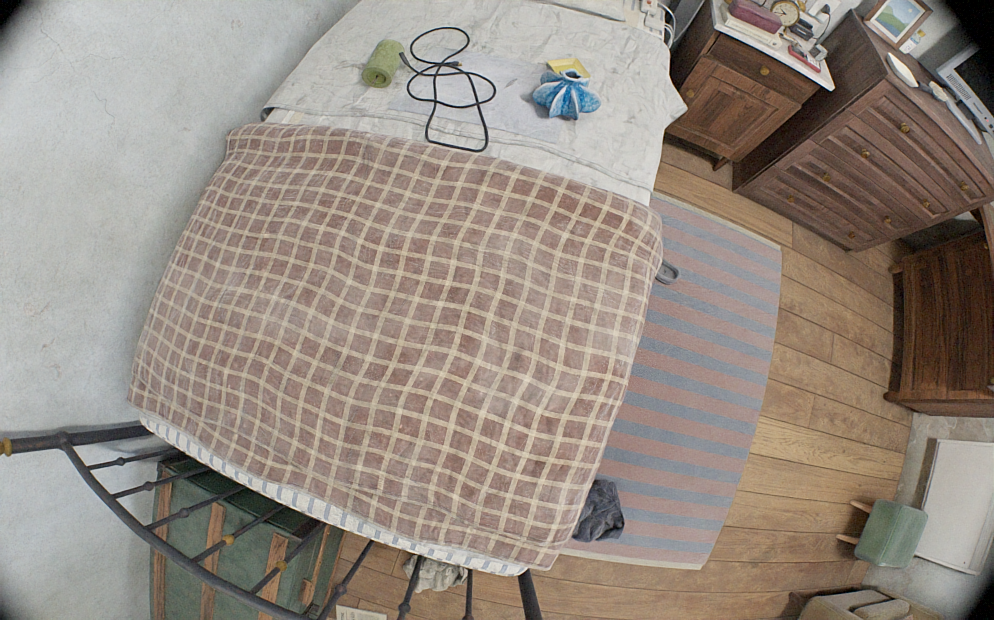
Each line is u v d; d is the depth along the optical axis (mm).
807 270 1264
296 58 806
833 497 1095
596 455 600
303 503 589
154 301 635
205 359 605
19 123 231
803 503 1096
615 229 647
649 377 1179
